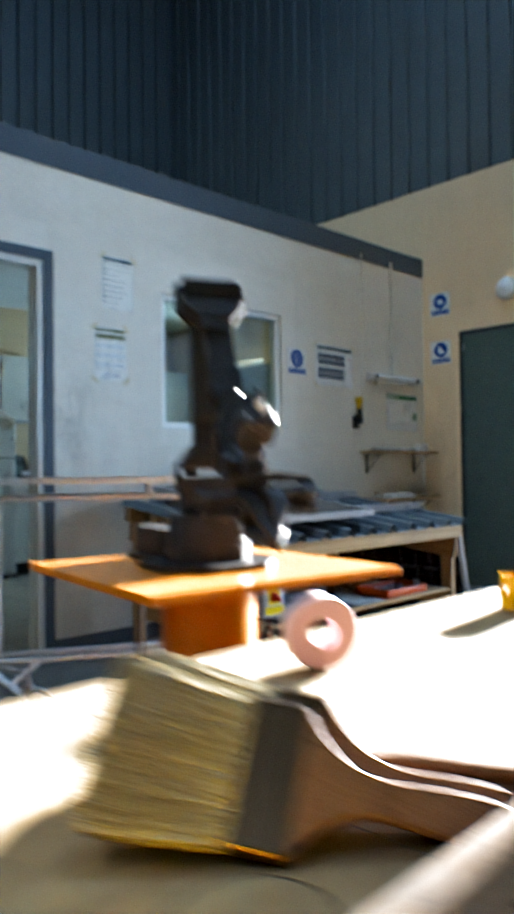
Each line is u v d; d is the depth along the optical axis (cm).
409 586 403.0
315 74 710.5
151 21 863.7
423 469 614.6
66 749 50.5
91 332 399.4
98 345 402.1
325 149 702.3
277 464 495.6
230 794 36.5
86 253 398.5
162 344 434.5
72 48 790.5
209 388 107.2
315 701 40.9
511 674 67.5
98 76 815.2
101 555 400.2
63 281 388.5
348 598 390.5
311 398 520.7
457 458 594.5
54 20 776.5
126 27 842.5
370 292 570.8
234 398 104.5
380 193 652.9
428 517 418.7
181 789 36.5
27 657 267.0
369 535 368.4
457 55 597.6
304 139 720.4
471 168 590.7
